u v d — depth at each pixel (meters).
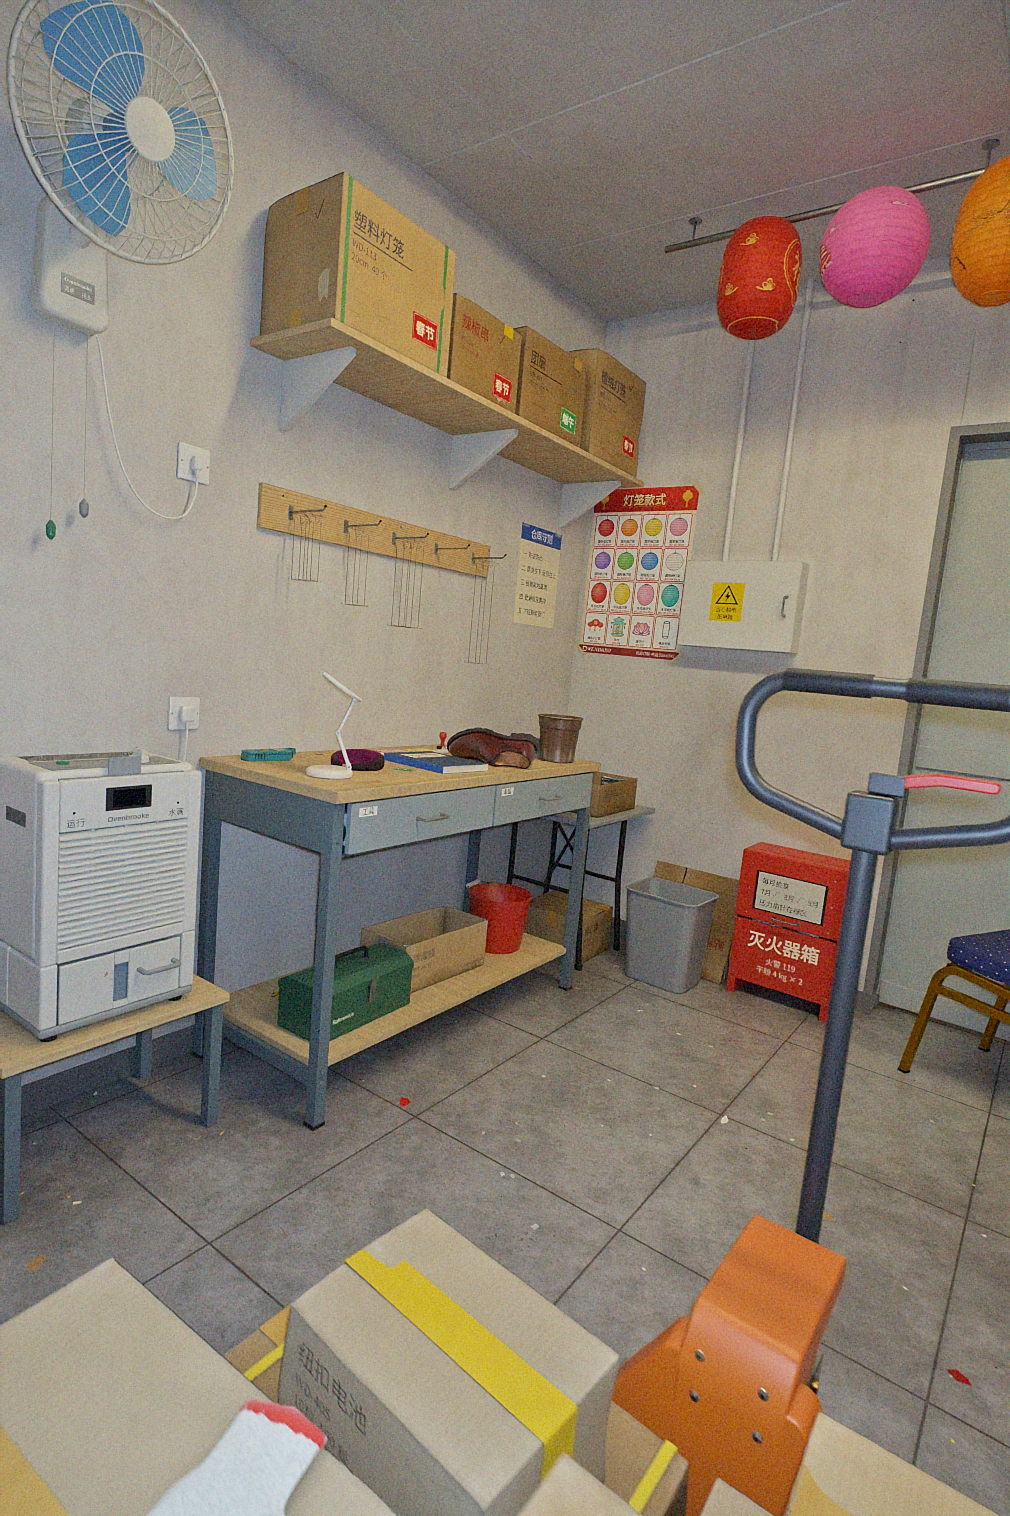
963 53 1.838
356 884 2.705
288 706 2.361
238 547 2.146
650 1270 1.594
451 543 2.817
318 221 1.937
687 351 3.242
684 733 3.331
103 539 1.855
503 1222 1.691
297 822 1.928
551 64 1.988
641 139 2.238
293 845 2.455
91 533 1.831
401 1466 0.682
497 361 2.458
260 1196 1.702
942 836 0.949
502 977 2.588
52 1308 0.670
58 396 1.732
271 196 2.072
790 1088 2.362
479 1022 2.601
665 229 2.682
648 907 3.009
